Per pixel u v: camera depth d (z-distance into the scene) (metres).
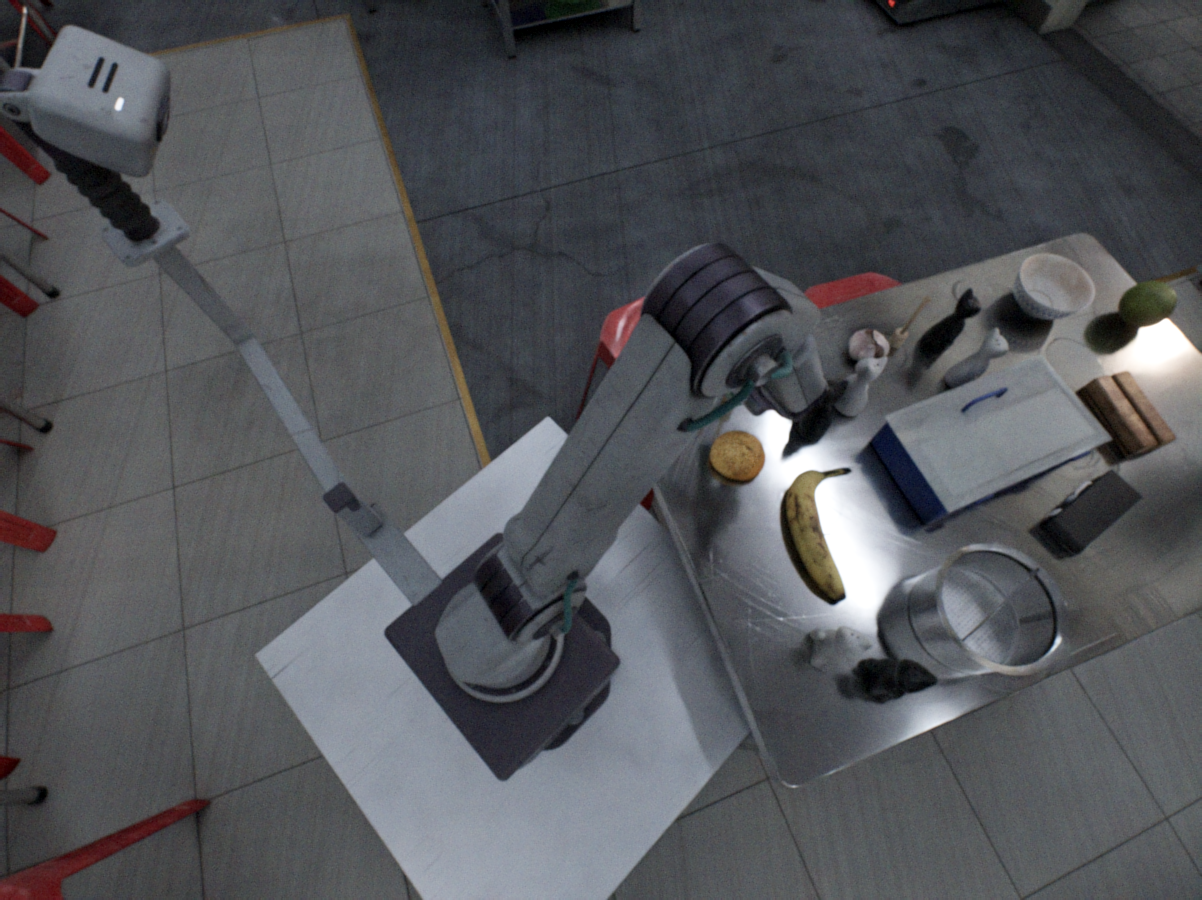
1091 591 0.766
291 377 1.761
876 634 0.740
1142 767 1.343
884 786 1.323
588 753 0.776
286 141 2.200
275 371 0.668
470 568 0.662
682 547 0.788
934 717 0.699
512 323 1.854
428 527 0.905
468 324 1.851
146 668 1.410
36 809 1.282
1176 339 0.940
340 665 0.819
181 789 1.304
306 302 1.881
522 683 0.588
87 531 1.552
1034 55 2.487
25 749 1.332
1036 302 0.902
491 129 2.239
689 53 2.456
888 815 1.299
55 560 1.518
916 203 2.102
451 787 0.757
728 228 2.037
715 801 1.309
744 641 0.735
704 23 2.549
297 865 1.247
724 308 0.295
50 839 1.258
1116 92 2.389
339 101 2.300
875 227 2.049
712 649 0.834
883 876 1.250
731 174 2.151
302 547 1.542
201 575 1.507
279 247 1.977
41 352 1.789
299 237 1.998
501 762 0.580
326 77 2.363
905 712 0.702
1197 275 1.978
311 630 0.838
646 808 0.750
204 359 1.785
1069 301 0.943
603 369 1.786
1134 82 2.419
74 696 1.381
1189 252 2.021
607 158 2.178
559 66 2.408
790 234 2.029
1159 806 1.311
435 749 0.776
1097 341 0.937
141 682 1.396
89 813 1.281
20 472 1.621
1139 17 2.627
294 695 0.801
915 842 1.277
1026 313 0.957
